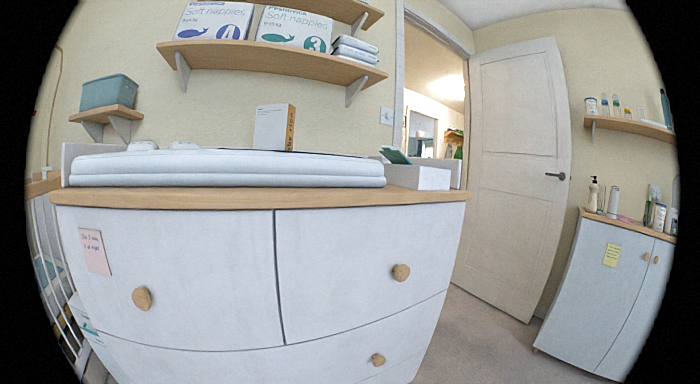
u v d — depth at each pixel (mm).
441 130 3915
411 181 452
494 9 954
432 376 681
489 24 1170
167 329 196
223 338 251
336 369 384
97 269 118
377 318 412
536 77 848
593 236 438
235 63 592
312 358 346
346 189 357
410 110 3478
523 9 774
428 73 2573
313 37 613
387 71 986
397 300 433
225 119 671
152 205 179
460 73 2332
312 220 307
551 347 490
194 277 226
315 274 322
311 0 641
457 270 1540
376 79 774
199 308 230
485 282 1269
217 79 622
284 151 337
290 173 319
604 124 464
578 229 565
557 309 546
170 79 514
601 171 564
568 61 643
